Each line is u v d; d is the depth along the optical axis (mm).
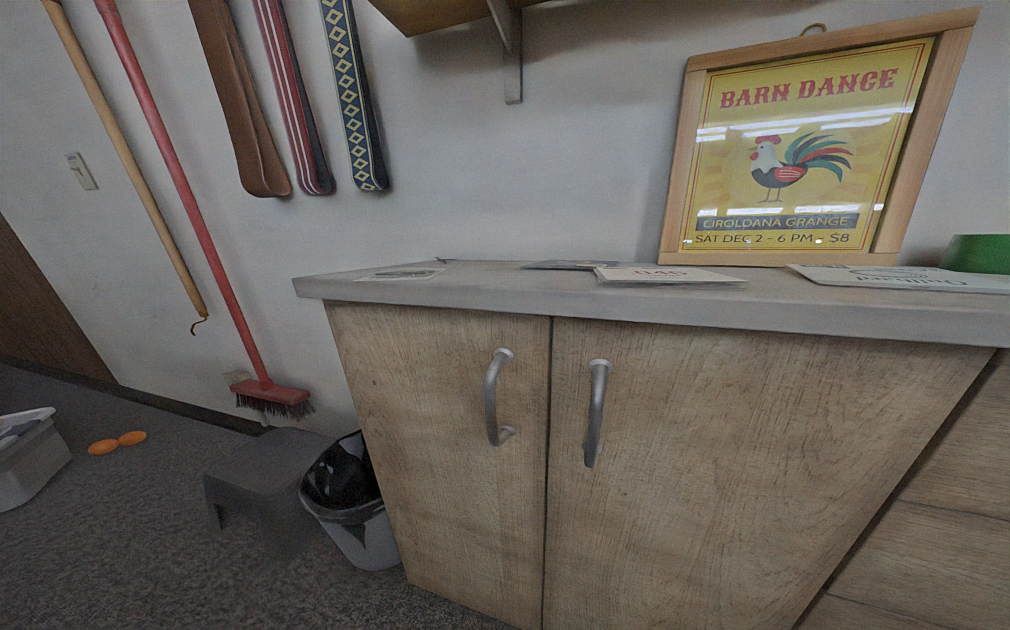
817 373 206
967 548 232
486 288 237
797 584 283
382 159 494
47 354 1483
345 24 413
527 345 271
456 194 498
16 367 1716
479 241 519
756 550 282
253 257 719
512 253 508
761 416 230
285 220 640
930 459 216
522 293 228
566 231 466
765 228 350
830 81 308
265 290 754
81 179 802
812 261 337
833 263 331
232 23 478
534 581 427
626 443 280
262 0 435
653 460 278
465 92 433
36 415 916
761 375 218
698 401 241
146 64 592
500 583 460
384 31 435
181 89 589
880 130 304
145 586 621
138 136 678
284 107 490
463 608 578
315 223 617
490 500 383
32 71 703
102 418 1215
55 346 1401
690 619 352
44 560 674
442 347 304
